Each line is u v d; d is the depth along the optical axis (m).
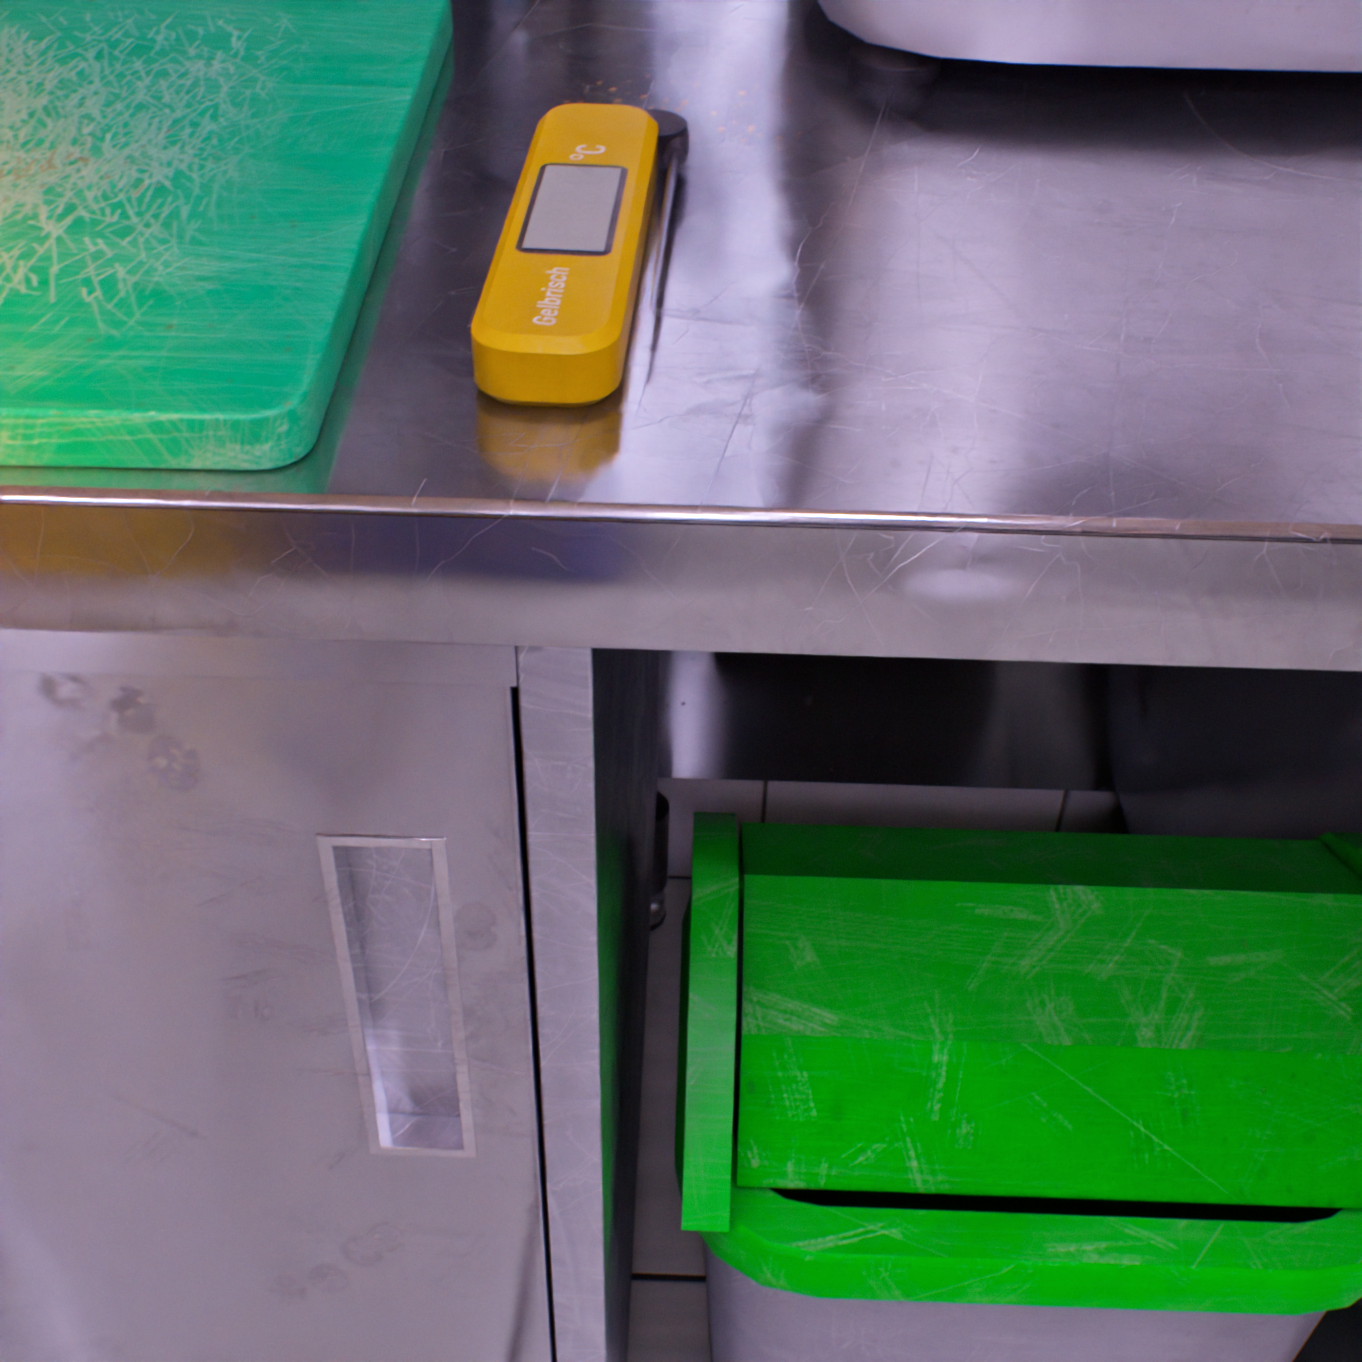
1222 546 0.364
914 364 0.415
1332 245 0.471
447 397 0.399
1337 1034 0.694
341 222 0.439
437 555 0.372
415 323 0.428
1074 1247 0.694
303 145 0.479
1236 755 1.059
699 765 1.346
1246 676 1.045
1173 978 0.704
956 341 0.424
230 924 0.503
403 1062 0.567
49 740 0.457
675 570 0.372
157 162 0.468
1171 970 0.706
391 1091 0.578
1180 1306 0.702
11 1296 0.644
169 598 0.382
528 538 0.368
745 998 0.701
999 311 0.437
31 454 0.370
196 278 0.413
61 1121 0.570
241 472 0.373
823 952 0.709
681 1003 0.794
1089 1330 0.744
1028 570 0.369
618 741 0.599
